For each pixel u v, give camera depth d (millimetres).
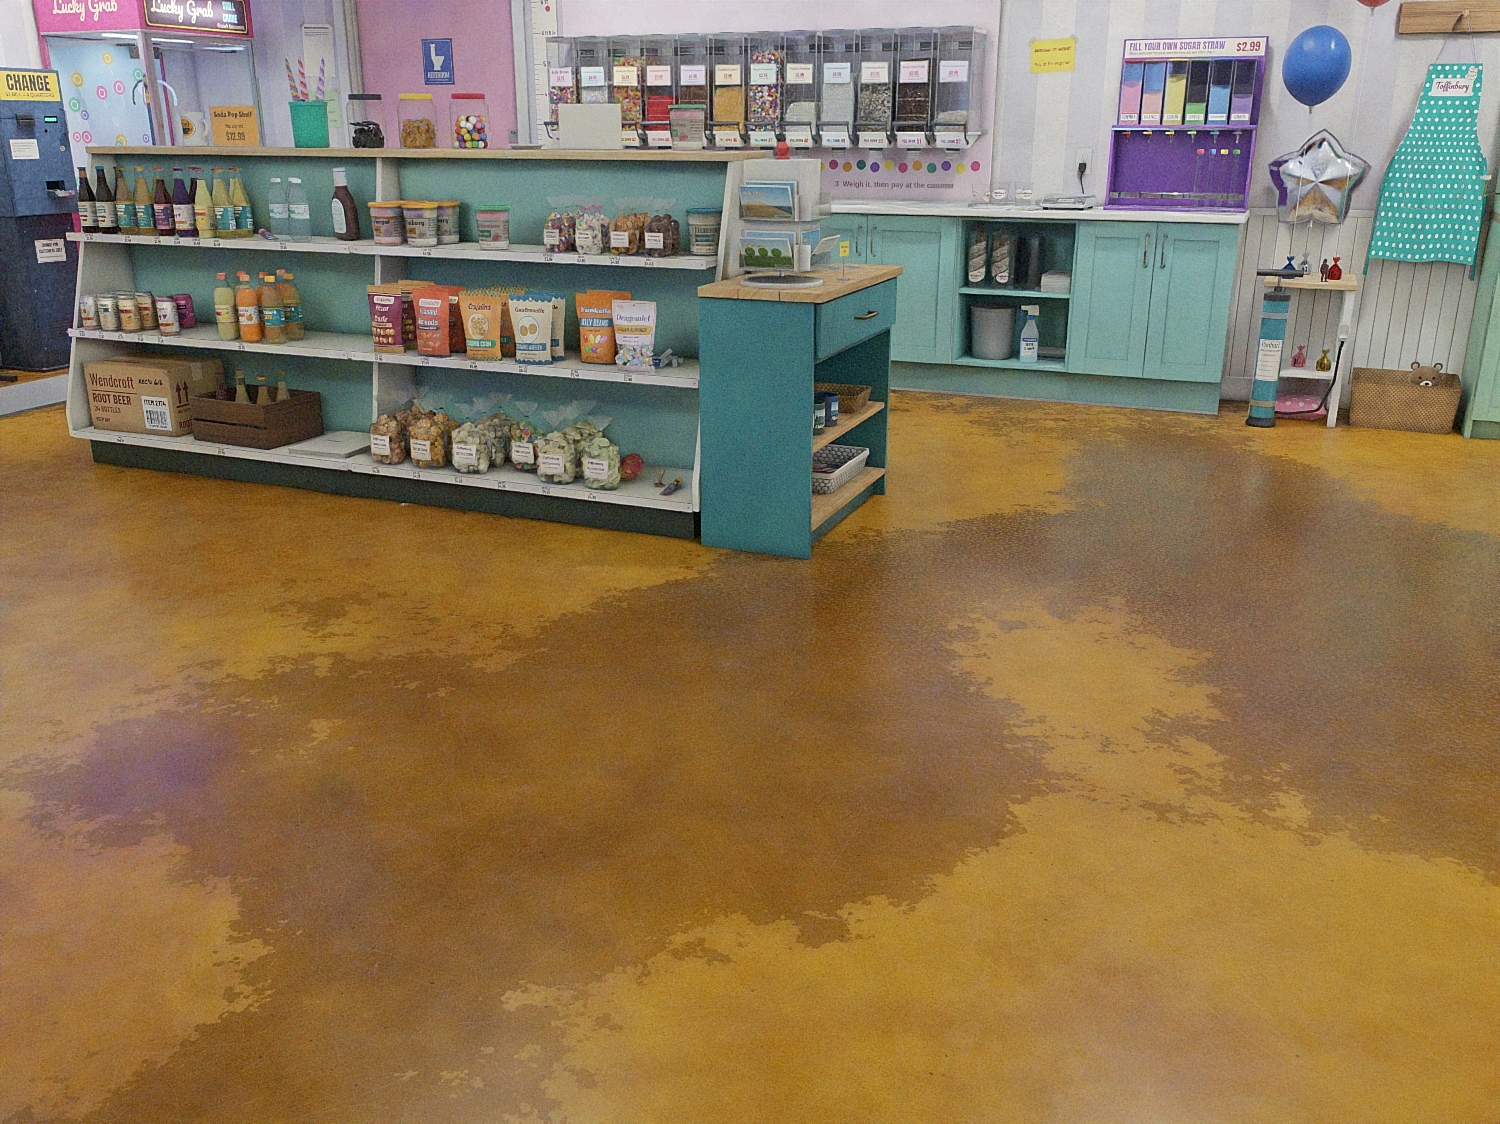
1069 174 6036
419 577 3665
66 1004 1884
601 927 2067
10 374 6447
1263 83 5617
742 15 6370
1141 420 5632
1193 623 3334
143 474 4741
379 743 2681
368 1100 1700
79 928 2063
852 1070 1755
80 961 1981
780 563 3786
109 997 1900
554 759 2614
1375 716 2809
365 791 2488
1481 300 5357
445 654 3132
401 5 7192
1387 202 5446
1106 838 2327
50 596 3514
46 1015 1861
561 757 2623
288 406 4604
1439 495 4493
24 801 2449
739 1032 1828
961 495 4485
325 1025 1841
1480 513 4284
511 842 2312
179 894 2154
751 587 3589
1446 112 5275
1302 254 5753
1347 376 5831
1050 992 1913
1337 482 4655
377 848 2292
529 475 4228
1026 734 2724
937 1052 1789
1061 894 2157
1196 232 5498
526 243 4290
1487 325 5161
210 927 2066
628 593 3542
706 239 3899
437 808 2426
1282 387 5945
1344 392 5851
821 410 3885
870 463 4466
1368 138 5527
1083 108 5927
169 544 3951
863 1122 1663
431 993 1909
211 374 4855
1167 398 5811
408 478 4354
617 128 4065
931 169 6241
